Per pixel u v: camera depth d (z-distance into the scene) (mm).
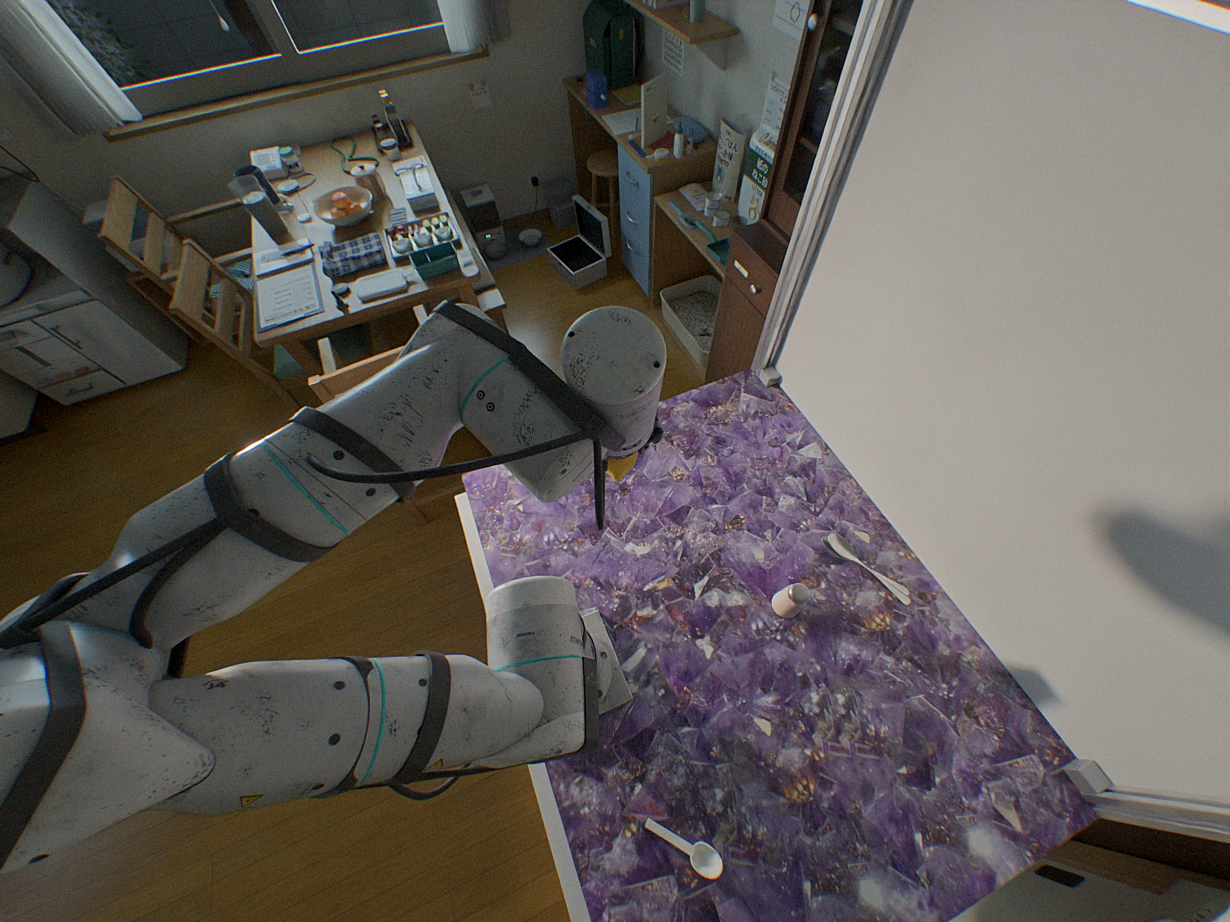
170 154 2036
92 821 249
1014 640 837
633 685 890
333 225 1828
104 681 265
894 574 981
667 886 736
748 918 712
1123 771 727
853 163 787
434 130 2382
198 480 332
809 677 885
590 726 504
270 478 334
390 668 406
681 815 783
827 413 1108
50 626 283
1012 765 799
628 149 2011
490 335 428
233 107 1995
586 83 2379
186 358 2433
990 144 588
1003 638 859
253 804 319
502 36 2116
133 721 260
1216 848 795
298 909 1292
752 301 1508
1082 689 744
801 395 1181
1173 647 600
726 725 849
